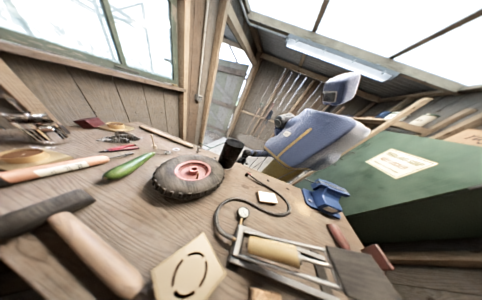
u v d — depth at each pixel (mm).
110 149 427
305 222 391
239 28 1042
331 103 514
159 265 187
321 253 311
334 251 208
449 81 868
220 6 819
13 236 176
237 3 937
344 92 451
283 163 679
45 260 178
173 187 299
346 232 403
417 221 550
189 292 170
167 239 243
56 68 441
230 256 237
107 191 296
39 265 172
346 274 179
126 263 186
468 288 480
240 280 219
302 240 329
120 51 547
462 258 498
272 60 1755
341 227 418
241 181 491
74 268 179
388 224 623
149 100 804
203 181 346
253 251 227
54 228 193
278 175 992
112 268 173
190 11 698
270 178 580
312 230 370
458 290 494
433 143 556
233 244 254
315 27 921
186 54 775
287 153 658
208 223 297
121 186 319
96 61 505
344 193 465
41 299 243
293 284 224
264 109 2283
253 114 2429
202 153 609
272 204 422
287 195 495
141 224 254
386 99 1471
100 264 173
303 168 687
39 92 441
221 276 194
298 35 1007
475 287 470
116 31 503
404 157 624
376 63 943
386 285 162
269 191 485
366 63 950
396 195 557
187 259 201
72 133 457
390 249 726
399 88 1256
